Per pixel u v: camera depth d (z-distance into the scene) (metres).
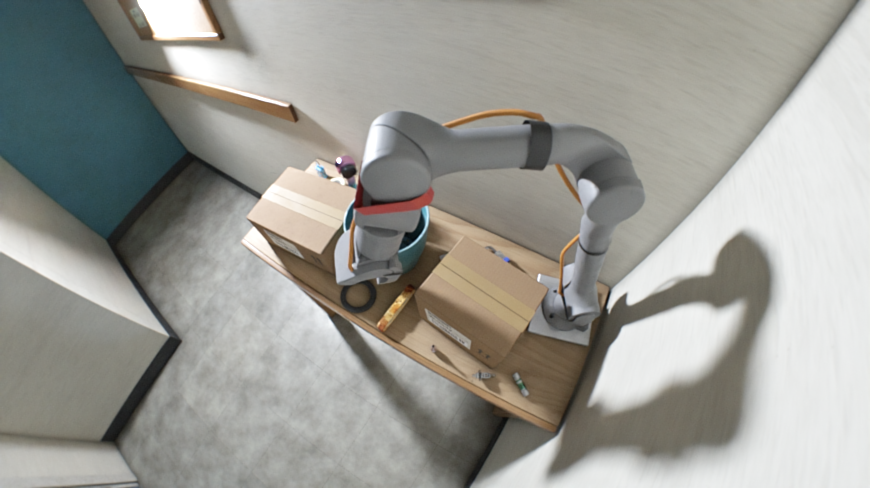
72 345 0.867
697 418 0.213
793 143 0.197
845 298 0.108
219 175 2.108
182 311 1.542
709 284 0.299
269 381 1.325
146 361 1.257
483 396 0.601
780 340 0.156
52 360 0.786
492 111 0.289
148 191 1.987
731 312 0.236
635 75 0.328
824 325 0.119
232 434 1.188
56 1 0.895
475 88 0.494
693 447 0.196
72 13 1.003
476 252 0.613
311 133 0.906
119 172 1.719
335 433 1.193
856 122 0.118
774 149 0.230
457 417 1.200
